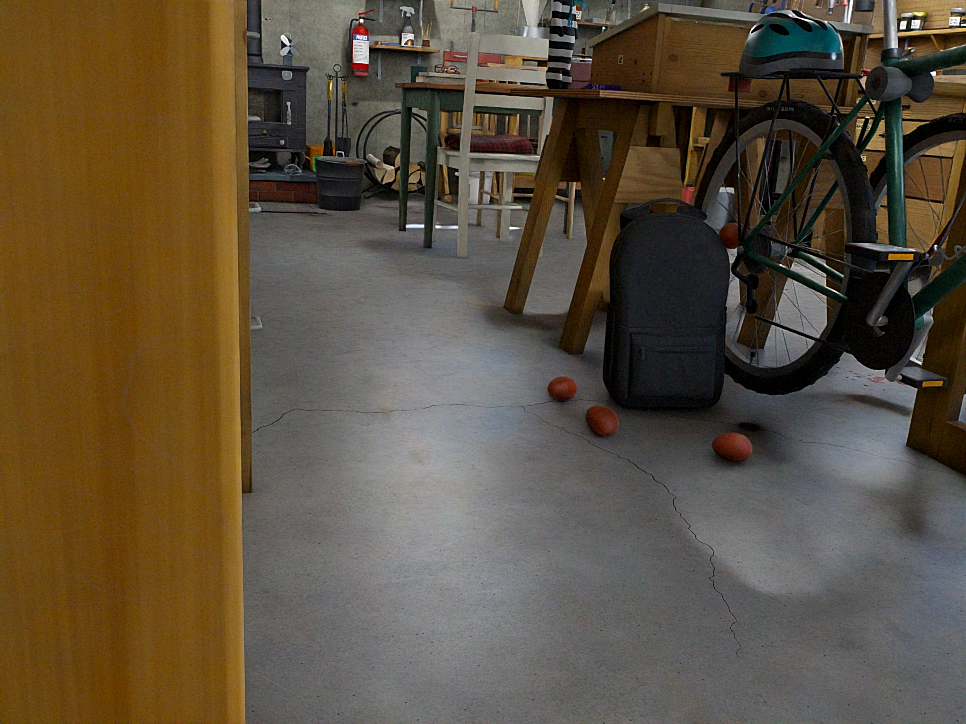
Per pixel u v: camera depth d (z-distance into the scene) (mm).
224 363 90
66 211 81
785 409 2166
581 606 1251
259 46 5732
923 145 2203
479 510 1526
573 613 1232
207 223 85
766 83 2493
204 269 86
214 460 92
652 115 2390
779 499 1647
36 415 85
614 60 2569
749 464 1806
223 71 83
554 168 2890
